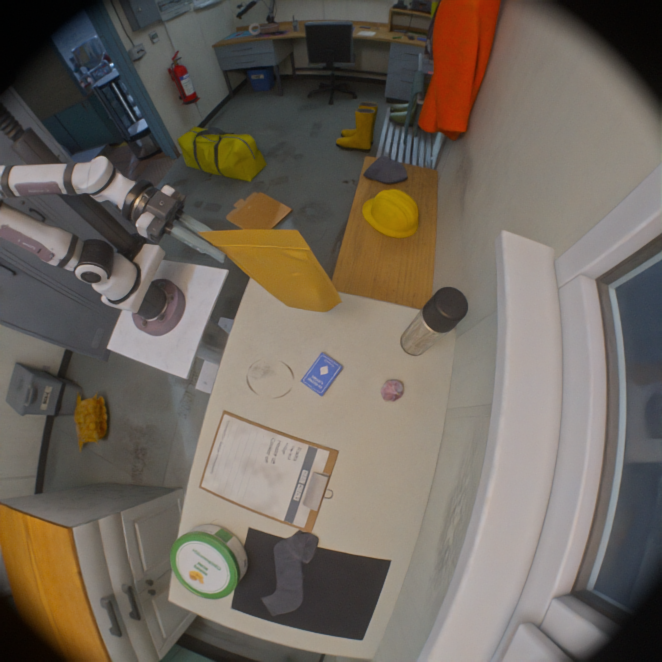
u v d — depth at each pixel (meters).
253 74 2.171
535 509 0.223
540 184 0.349
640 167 0.139
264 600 0.510
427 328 0.511
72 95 1.495
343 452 0.630
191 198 1.867
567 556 0.162
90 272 0.424
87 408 1.243
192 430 1.362
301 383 0.683
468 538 0.235
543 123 0.315
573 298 0.261
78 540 0.536
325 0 1.462
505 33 0.378
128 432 1.363
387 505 0.586
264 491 0.603
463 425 0.531
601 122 0.180
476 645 0.174
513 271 0.307
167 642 0.656
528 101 0.351
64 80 1.286
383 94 2.278
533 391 0.262
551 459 0.238
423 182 1.243
